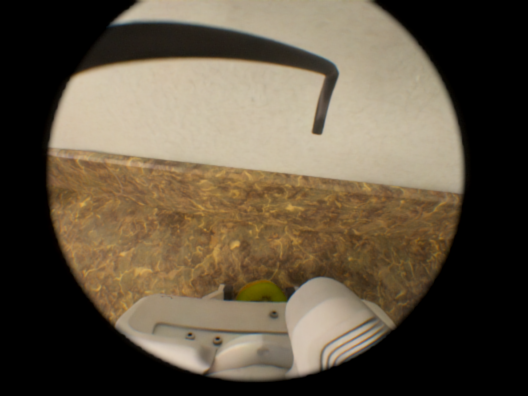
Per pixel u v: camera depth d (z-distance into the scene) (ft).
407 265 0.730
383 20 0.325
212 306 0.442
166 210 0.924
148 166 0.695
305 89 0.471
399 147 0.544
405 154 0.558
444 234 0.754
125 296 0.626
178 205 0.860
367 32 0.353
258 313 0.422
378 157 0.585
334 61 0.411
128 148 0.721
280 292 0.560
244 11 0.364
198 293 0.661
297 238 0.835
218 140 0.631
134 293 0.639
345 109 0.491
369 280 0.696
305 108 0.508
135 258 0.739
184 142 0.658
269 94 0.494
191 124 0.599
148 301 0.425
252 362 0.271
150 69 0.481
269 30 0.386
